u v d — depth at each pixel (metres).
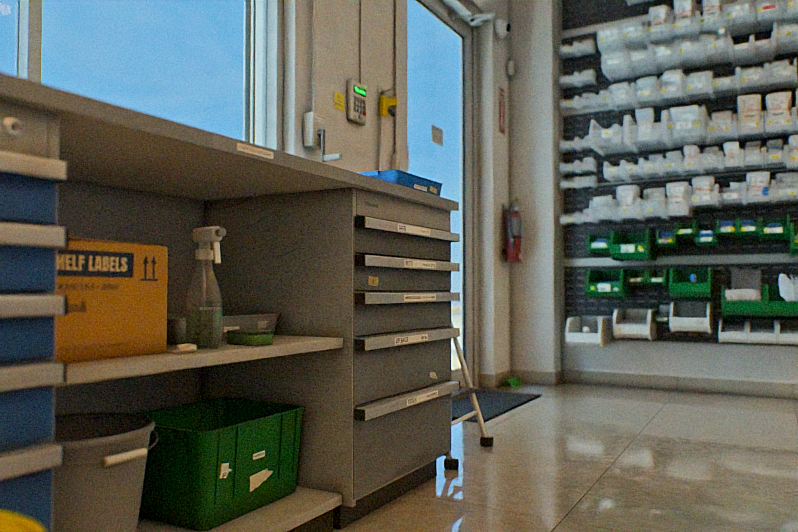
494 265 4.158
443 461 2.356
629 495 1.967
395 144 3.042
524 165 4.375
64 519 1.127
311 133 2.429
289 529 1.475
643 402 3.592
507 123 4.407
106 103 1.016
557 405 3.498
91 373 1.050
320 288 1.716
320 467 1.701
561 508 1.850
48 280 0.958
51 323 0.961
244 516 1.498
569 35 4.426
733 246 3.896
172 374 1.824
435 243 2.079
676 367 4.037
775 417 3.171
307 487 1.721
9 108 0.914
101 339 1.151
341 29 2.688
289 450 1.640
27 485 0.927
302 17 2.461
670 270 3.755
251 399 1.826
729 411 3.327
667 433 2.816
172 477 1.433
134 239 1.721
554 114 4.329
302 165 1.444
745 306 3.524
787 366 3.742
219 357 1.295
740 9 3.667
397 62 3.056
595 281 4.133
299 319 1.749
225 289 1.887
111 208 1.662
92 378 1.051
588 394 3.867
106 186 1.650
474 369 4.115
